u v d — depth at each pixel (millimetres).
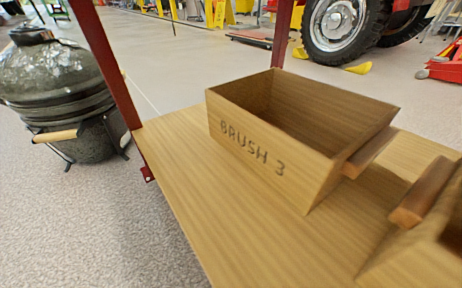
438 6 1431
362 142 299
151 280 463
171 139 542
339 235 323
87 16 388
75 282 463
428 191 239
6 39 3075
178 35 3035
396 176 420
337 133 486
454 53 1568
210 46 2392
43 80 521
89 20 393
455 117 1002
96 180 715
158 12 5316
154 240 538
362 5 1316
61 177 730
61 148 674
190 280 462
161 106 1166
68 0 361
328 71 1591
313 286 268
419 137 526
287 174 335
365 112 413
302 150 282
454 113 1033
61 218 597
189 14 4449
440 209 198
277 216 352
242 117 373
